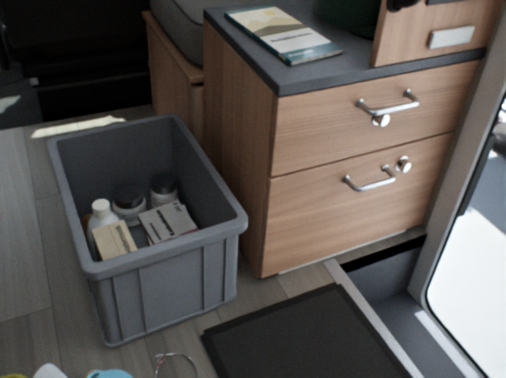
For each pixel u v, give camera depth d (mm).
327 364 900
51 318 951
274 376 876
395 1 759
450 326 2031
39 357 886
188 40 1098
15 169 1298
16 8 1273
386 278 1234
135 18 1436
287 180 900
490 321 2061
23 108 1820
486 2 865
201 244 839
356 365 901
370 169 989
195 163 1041
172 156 1186
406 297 1298
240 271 1069
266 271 1030
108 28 1423
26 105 1837
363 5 935
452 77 939
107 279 801
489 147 1249
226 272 932
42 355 889
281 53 840
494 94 937
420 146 1018
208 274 915
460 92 975
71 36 1393
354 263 1126
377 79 856
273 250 999
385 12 781
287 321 968
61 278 1027
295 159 878
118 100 1674
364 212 1064
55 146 1007
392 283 1263
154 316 910
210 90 1077
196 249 861
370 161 974
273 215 938
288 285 1046
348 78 821
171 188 1158
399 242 1166
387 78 864
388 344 945
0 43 1454
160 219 1107
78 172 1091
